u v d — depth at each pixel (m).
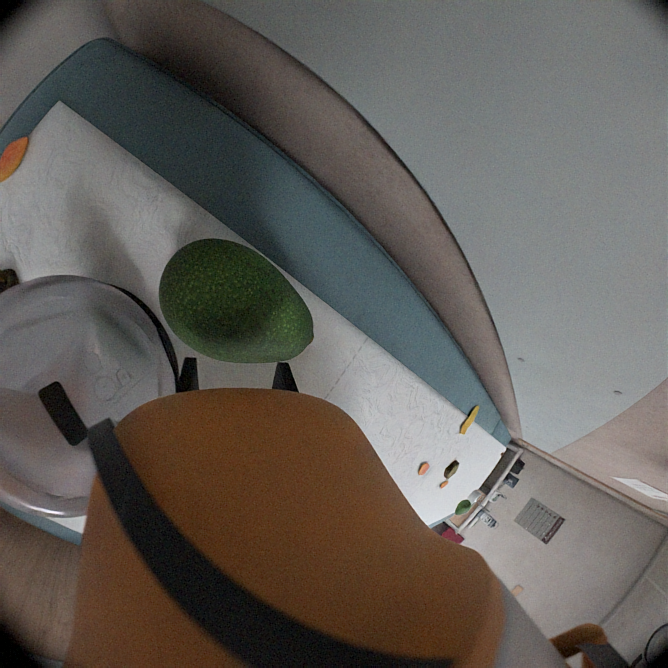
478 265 0.151
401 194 0.151
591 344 0.105
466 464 0.502
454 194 0.107
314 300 0.167
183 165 0.095
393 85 0.060
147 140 0.075
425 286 0.273
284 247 0.147
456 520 1.248
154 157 0.082
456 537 1.289
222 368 0.143
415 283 0.284
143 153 0.077
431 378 0.267
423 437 0.301
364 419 0.224
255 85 0.093
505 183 0.076
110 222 0.080
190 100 0.078
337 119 0.107
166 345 0.112
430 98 0.059
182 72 0.080
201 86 0.099
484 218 0.107
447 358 0.275
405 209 0.165
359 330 0.193
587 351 0.114
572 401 0.191
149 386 0.092
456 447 0.398
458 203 0.112
